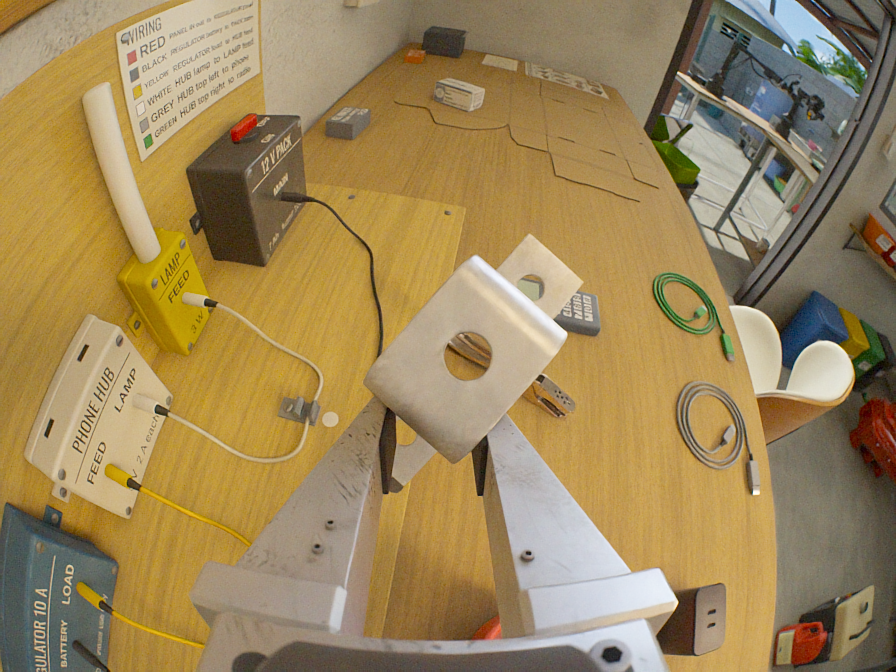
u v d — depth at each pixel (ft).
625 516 0.978
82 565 0.476
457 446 0.396
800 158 5.024
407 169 1.767
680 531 0.958
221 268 1.230
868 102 2.150
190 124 0.871
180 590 0.653
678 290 1.568
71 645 0.322
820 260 4.408
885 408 3.747
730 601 0.814
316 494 0.296
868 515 3.672
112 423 0.660
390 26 2.707
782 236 4.773
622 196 1.935
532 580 0.221
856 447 4.490
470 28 3.259
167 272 0.836
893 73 1.330
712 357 1.374
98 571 0.531
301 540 0.244
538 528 0.270
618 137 2.466
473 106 2.255
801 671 2.162
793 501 3.880
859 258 4.014
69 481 0.491
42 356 0.512
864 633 1.569
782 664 2.238
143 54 0.540
